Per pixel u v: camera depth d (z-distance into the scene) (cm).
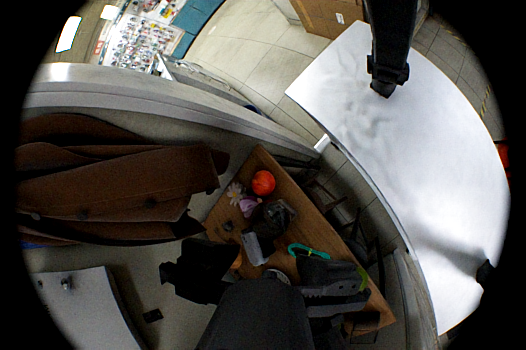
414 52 13.9
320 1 46.9
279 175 43.7
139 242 19.8
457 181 12.7
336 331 12.2
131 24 120.4
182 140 32.8
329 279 8.6
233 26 163.4
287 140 61.6
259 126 45.1
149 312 28.2
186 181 21.7
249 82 144.6
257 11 132.0
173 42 240.9
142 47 196.7
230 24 168.5
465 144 10.2
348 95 28.4
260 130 46.8
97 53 113.9
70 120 8.9
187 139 33.5
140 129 23.2
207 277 9.6
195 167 24.0
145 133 24.7
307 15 71.0
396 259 58.5
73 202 8.3
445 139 14.4
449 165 14.3
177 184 20.4
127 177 14.7
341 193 97.7
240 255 51.7
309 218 38.5
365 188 87.0
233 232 56.6
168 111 24.0
